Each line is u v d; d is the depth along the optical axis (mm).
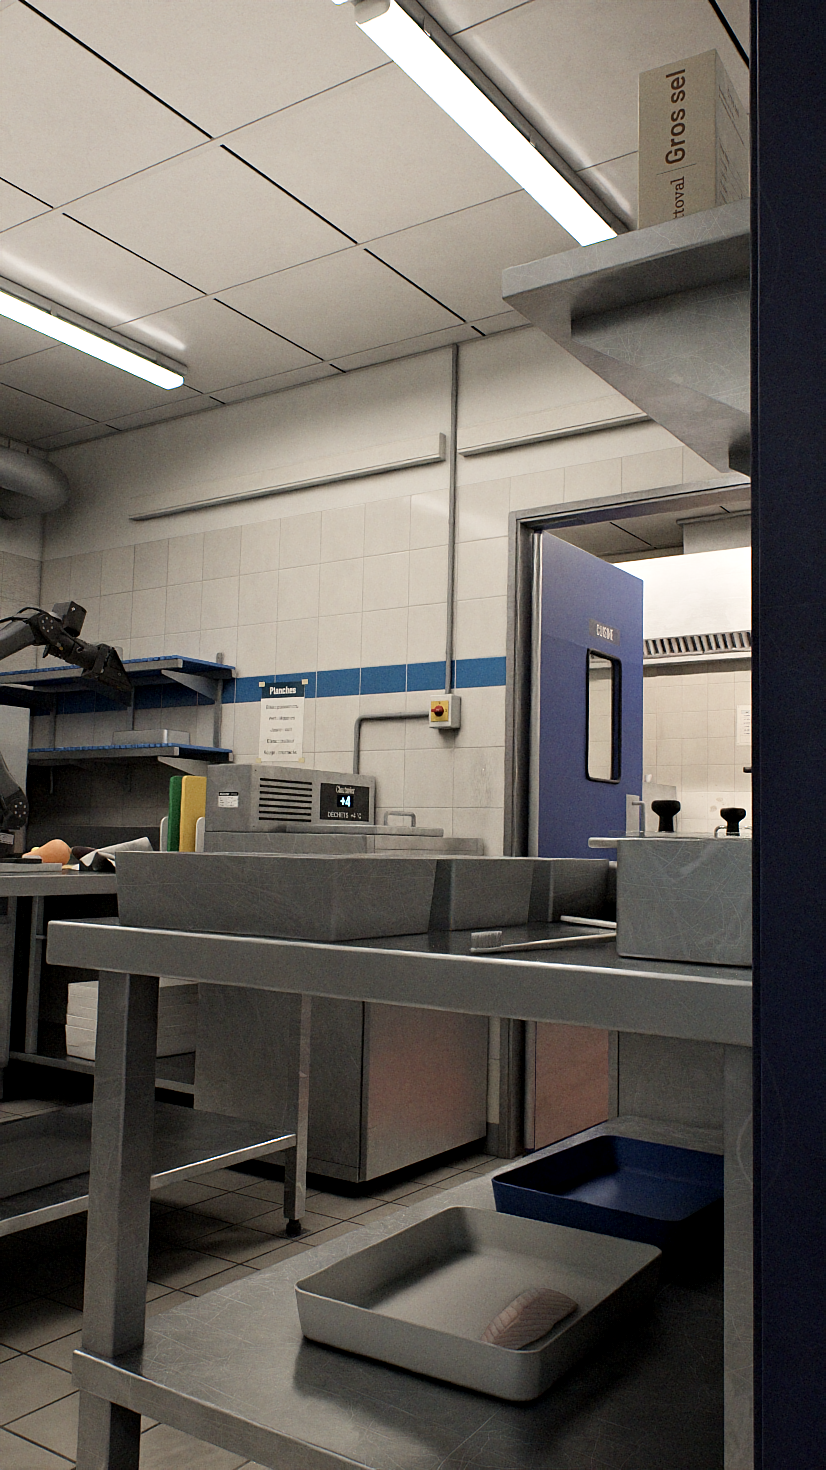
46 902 5024
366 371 4280
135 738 4448
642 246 815
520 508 3860
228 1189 3285
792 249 618
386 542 4160
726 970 764
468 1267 1238
